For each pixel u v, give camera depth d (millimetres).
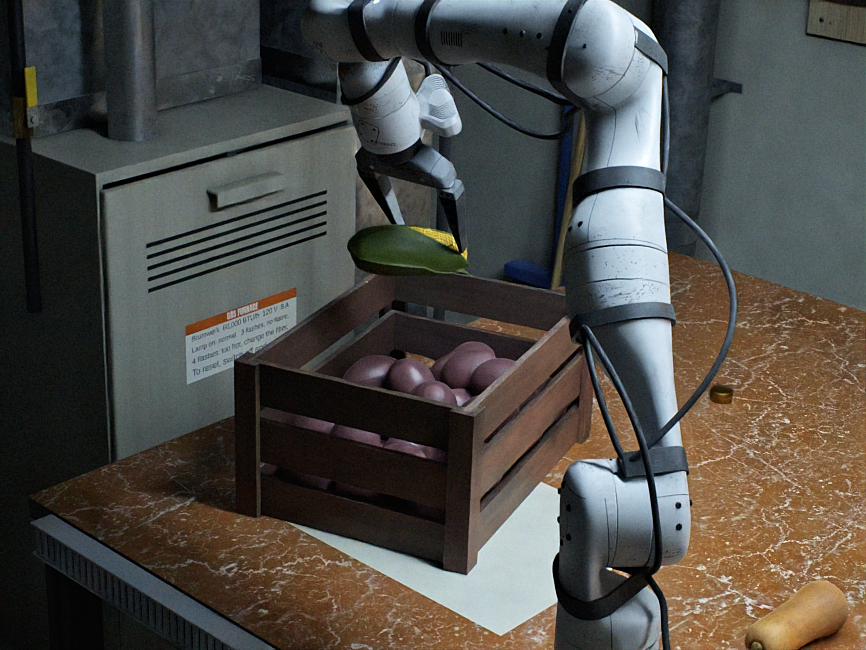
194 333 2590
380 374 2032
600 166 1497
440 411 1804
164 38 2658
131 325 2485
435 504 1849
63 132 2560
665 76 1530
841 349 2486
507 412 1899
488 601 1805
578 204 1481
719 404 2292
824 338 2523
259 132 2598
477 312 2178
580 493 1373
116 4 2446
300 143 2651
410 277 2205
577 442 2166
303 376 1868
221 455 2102
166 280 2514
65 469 2642
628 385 1424
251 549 1891
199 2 2693
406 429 1832
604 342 1425
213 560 1866
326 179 2722
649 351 1410
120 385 2502
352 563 1869
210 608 1779
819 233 3283
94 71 2570
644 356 1410
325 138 2692
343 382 1848
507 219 3821
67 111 2551
